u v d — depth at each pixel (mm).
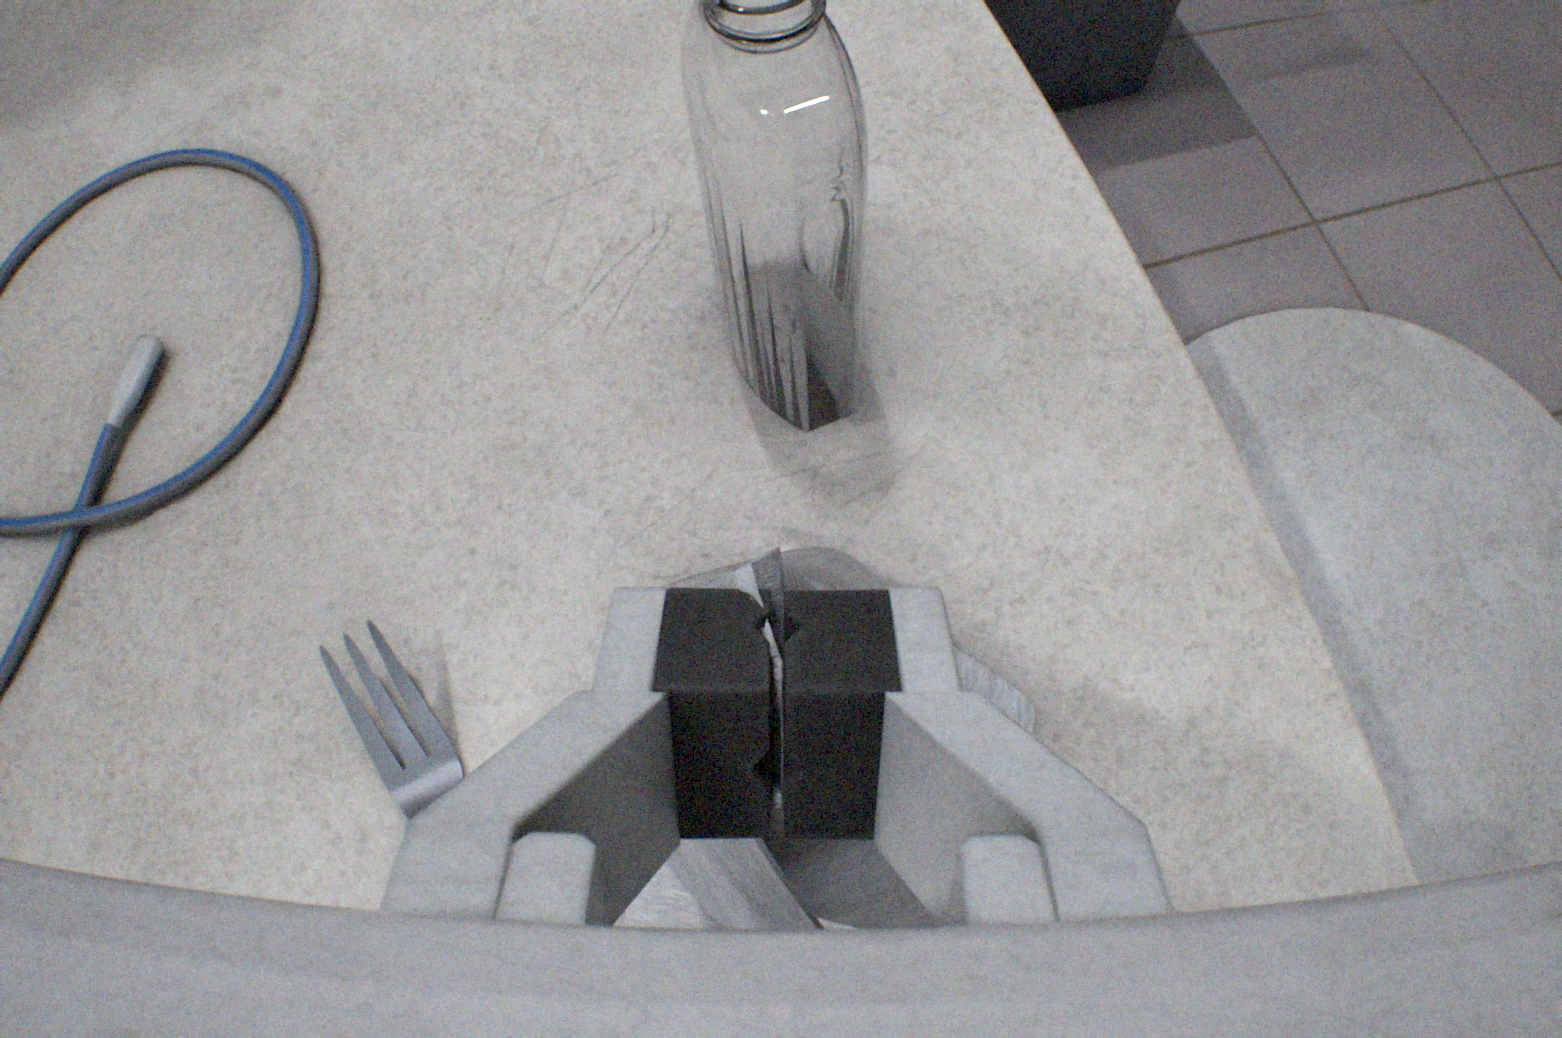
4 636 350
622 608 100
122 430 380
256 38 458
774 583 106
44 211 429
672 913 305
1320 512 980
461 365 380
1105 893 69
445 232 402
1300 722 316
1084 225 389
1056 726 322
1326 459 1000
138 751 332
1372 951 54
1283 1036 50
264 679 340
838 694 90
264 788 326
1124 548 342
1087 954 57
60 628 351
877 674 92
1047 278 381
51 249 419
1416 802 869
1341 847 301
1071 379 365
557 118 421
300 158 425
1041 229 389
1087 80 1143
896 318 377
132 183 429
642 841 92
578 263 393
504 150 416
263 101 440
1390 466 993
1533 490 973
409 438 370
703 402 368
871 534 348
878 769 94
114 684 342
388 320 390
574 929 59
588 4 447
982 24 431
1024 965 56
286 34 457
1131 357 367
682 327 380
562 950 57
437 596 348
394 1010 53
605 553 350
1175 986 54
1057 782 79
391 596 349
